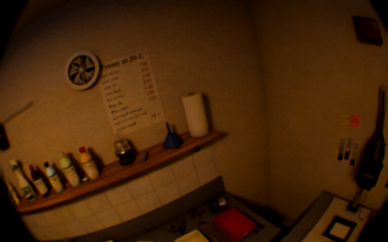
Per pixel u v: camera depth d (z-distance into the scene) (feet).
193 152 3.922
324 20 2.529
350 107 2.699
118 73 2.866
